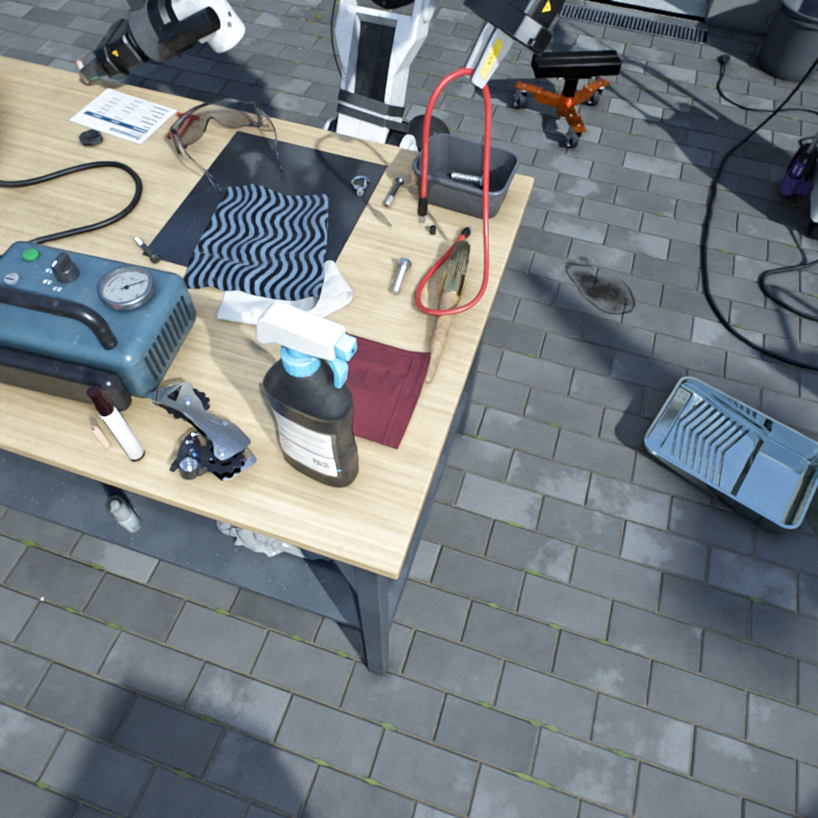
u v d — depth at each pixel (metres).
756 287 1.991
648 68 2.617
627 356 1.838
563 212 2.151
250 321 0.886
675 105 2.486
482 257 0.974
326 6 2.813
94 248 0.964
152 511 1.341
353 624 1.230
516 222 1.016
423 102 2.457
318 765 1.283
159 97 1.167
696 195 2.212
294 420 0.662
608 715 1.341
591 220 2.139
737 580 1.499
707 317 1.922
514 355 1.830
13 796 1.240
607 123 2.415
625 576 1.498
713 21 2.794
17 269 0.811
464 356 0.874
